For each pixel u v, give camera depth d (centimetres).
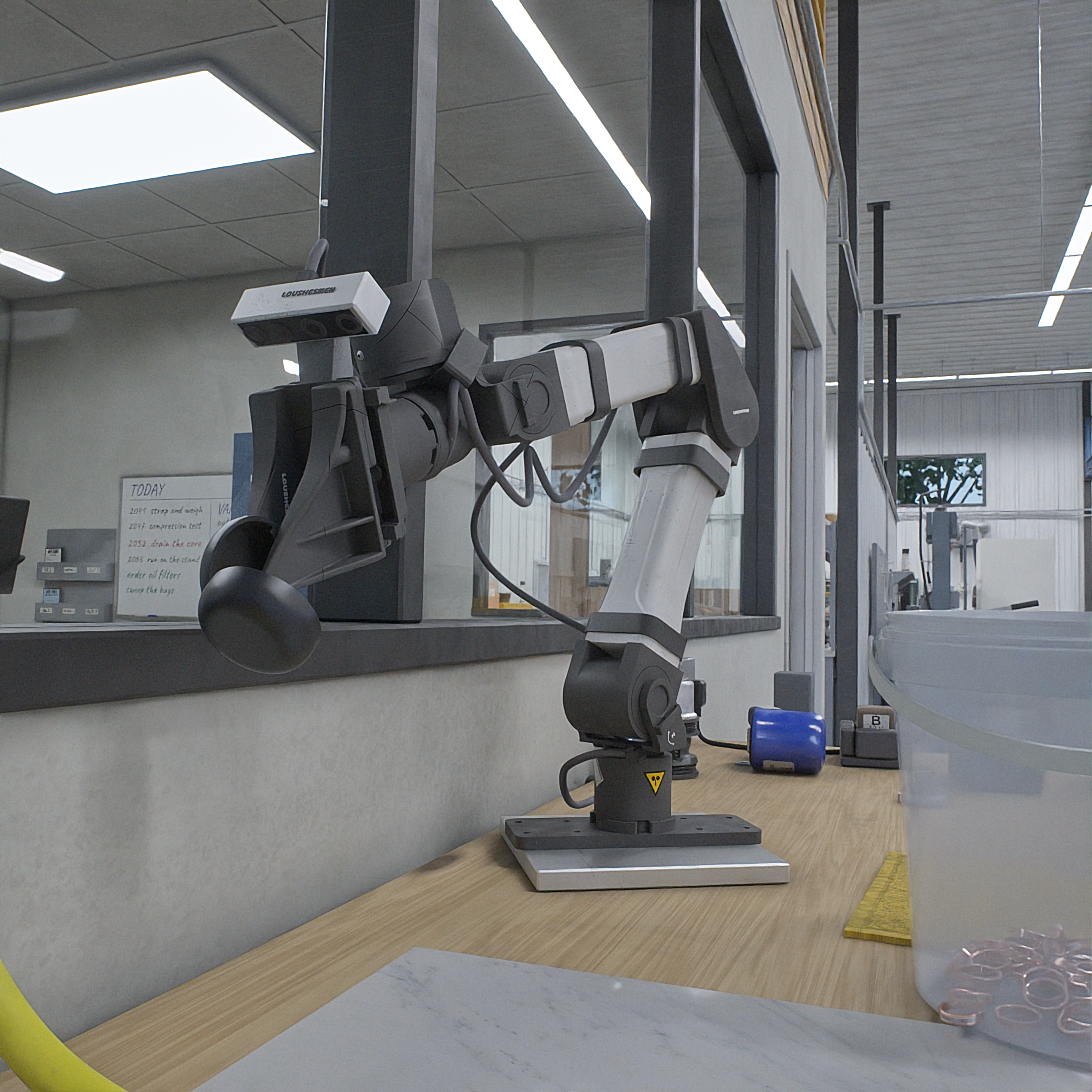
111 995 51.9
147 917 54.3
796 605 391.6
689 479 86.0
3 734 45.8
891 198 846.6
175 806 56.4
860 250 973.7
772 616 265.2
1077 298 1105.1
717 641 201.1
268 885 64.3
